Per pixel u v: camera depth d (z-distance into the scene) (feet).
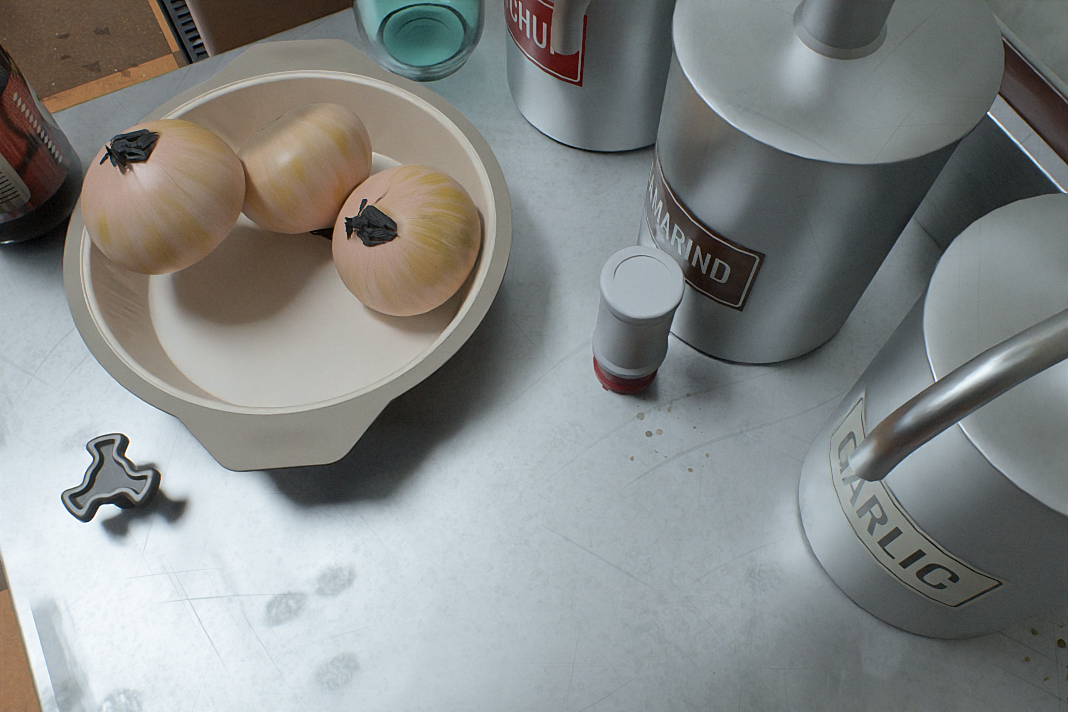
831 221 1.343
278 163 1.633
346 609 1.567
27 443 1.700
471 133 1.783
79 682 1.516
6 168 1.698
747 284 1.524
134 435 1.707
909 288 1.850
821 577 1.593
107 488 1.577
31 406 1.733
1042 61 1.552
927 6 1.321
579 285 1.852
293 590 1.581
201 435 1.508
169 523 1.634
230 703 1.501
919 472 1.183
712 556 1.609
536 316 1.820
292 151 1.634
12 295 1.839
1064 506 1.005
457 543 1.618
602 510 1.645
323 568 1.598
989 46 1.297
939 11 1.318
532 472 1.676
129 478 1.585
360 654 1.535
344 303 1.789
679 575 1.594
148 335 1.726
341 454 1.498
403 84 1.838
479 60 2.118
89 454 1.691
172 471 1.676
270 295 1.797
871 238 1.415
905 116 1.235
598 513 1.642
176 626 1.555
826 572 1.597
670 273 1.493
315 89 1.869
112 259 1.593
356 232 1.624
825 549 1.548
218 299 1.793
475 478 1.671
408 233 1.598
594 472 1.676
